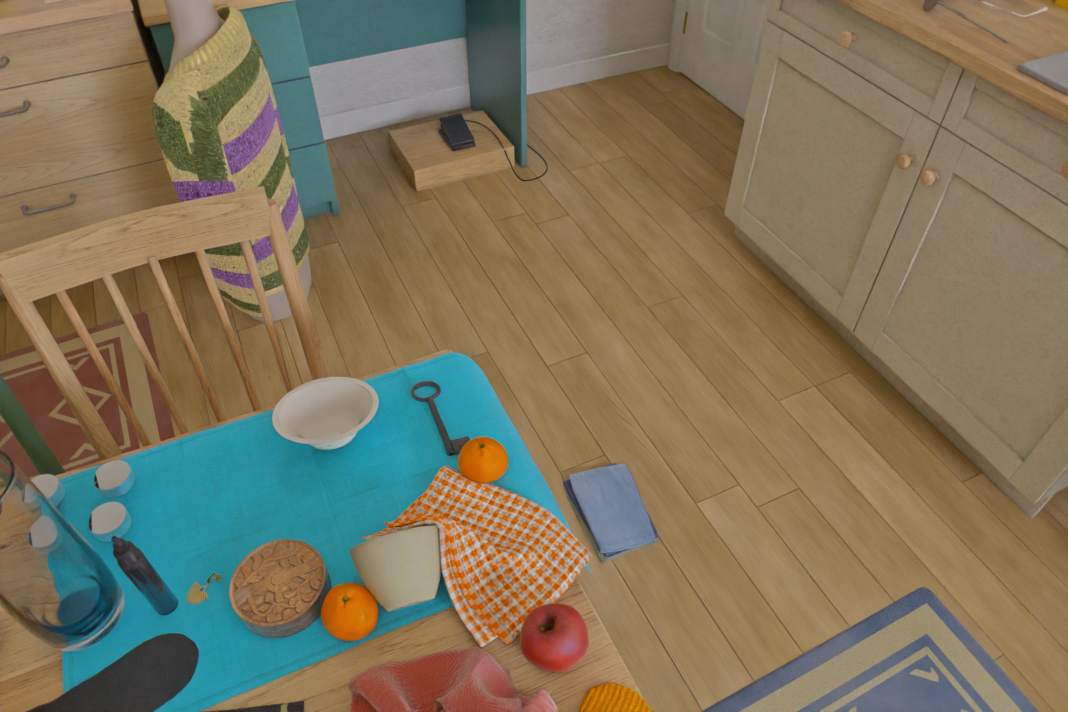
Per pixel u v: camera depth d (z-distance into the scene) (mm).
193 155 1695
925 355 1814
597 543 1659
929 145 1609
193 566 836
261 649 772
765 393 2003
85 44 1847
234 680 749
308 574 798
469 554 806
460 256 2396
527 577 820
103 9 1780
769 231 2213
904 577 1633
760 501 1769
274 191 1942
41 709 724
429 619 798
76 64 1867
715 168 2763
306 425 956
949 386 1775
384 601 762
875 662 1497
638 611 1579
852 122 1797
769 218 2200
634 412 1955
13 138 1915
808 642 1533
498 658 769
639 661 1506
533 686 750
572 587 824
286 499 898
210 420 1928
